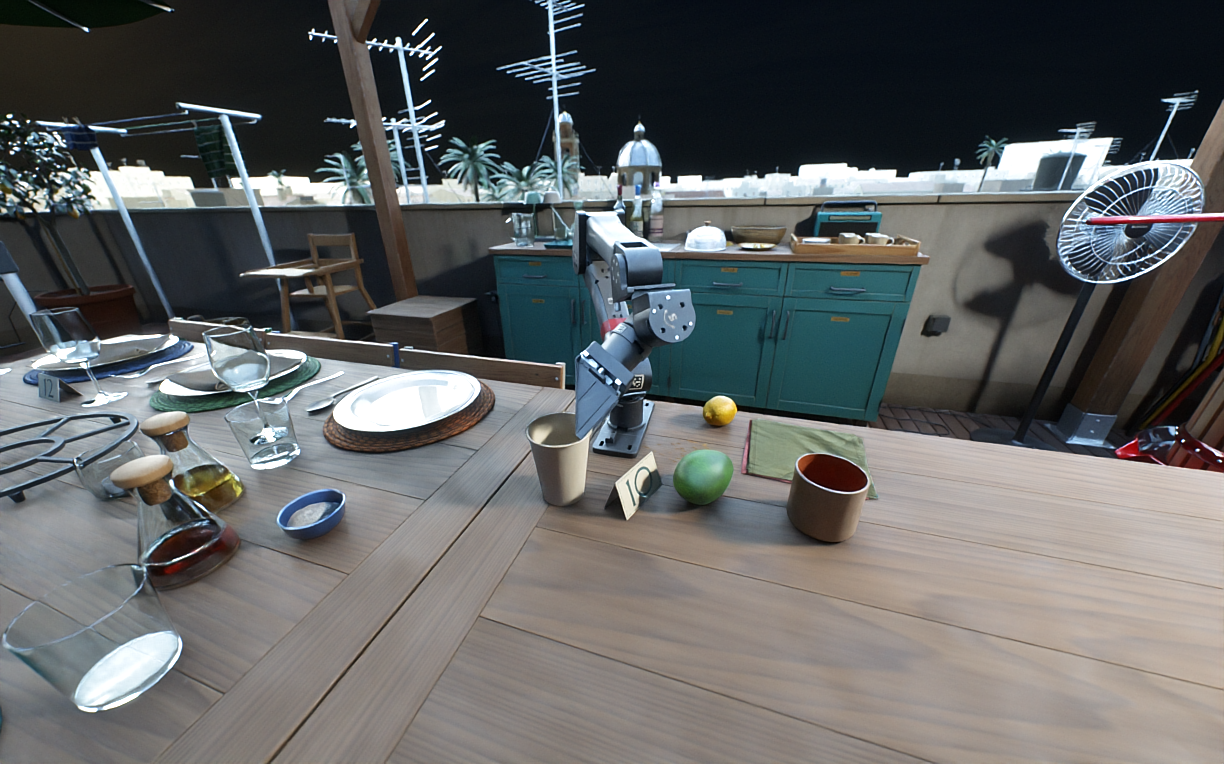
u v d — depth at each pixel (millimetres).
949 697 349
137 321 3722
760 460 652
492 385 941
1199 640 388
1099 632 397
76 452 725
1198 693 348
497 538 522
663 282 2047
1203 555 475
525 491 603
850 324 1859
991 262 1991
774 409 2351
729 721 337
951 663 374
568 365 2411
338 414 769
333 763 318
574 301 2229
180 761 321
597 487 608
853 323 1854
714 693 356
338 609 437
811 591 444
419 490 611
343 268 2789
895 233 2063
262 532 540
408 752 323
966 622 409
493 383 951
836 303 1836
